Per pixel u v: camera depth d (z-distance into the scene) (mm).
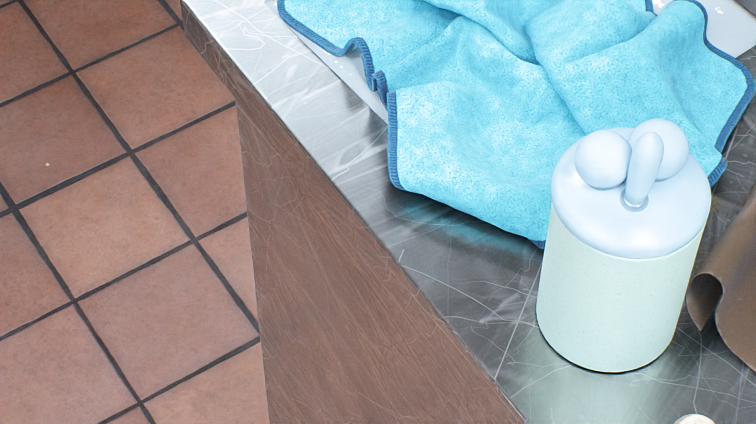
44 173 1901
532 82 749
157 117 1957
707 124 762
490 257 717
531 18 789
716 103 771
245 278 1807
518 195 714
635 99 742
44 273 1810
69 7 2076
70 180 1895
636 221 608
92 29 2051
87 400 1705
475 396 765
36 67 2009
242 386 1718
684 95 765
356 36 797
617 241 607
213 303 1785
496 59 757
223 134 1941
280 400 1117
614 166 602
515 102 758
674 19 764
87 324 1766
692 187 620
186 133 1941
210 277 1807
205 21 810
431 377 809
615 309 640
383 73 755
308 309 949
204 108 1967
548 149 752
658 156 592
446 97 749
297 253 915
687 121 735
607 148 602
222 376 1725
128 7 2076
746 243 672
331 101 776
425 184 725
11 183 1891
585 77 737
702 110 766
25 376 1724
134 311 1778
